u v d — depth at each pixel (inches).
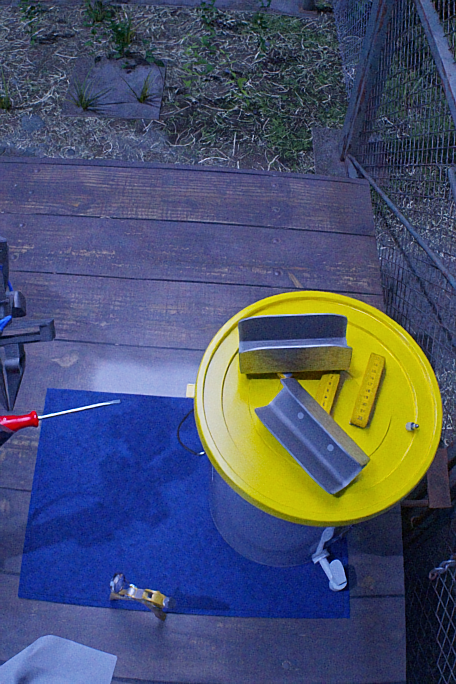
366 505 31.39
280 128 115.22
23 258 56.12
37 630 40.94
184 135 112.80
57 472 46.63
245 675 40.37
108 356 51.84
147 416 49.31
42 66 121.30
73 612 41.80
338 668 40.82
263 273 56.76
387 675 40.60
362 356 35.82
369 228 60.13
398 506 46.95
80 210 59.16
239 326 34.23
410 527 60.66
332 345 32.38
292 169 110.14
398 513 46.68
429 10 66.05
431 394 34.65
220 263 57.02
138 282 55.53
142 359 51.89
